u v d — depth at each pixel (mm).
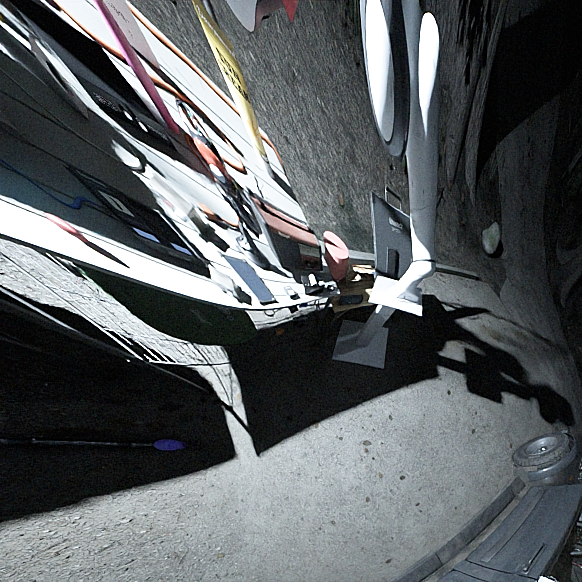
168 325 857
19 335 925
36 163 579
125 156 639
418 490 1857
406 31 484
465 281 2661
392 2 462
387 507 1716
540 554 948
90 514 909
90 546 907
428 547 1853
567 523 1018
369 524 1632
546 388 3316
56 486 895
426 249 684
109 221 597
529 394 2890
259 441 1279
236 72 718
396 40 474
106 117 643
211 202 699
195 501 1004
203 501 1018
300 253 751
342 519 1539
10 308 666
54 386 922
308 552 1367
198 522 1004
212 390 1085
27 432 894
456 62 2540
